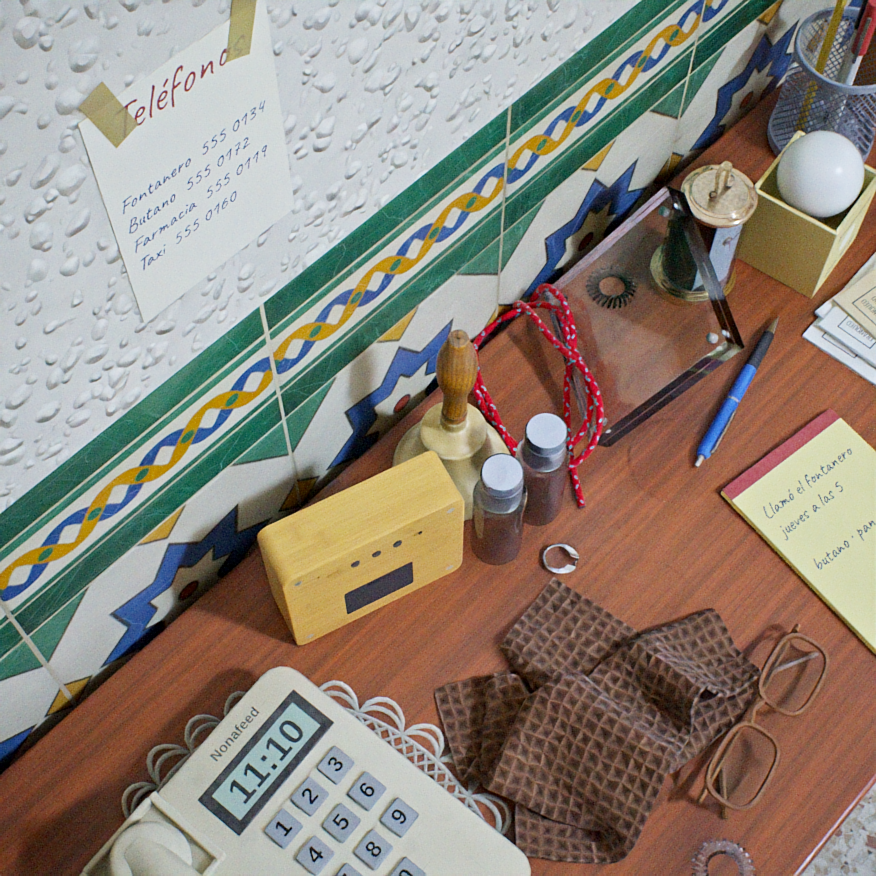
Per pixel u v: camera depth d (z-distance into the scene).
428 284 0.872
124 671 0.854
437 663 0.856
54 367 0.627
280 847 0.761
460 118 0.766
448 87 0.735
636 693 0.834
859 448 0.925
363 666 0.855
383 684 0.849
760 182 0.951
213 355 0.728
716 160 1.058
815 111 1.079
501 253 0.930
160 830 0.735
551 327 0.981
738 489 0.910
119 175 0.574
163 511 0.796
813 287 0.982
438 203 0.812
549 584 0.880
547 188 0.917
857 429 0.939
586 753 0.788
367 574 0.821
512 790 0.793
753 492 0.909
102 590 0.801
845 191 0.923
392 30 0.661
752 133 1.072
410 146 0.744
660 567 0.888
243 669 0.854
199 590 0.905
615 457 0.929
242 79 0.596
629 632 0.859
